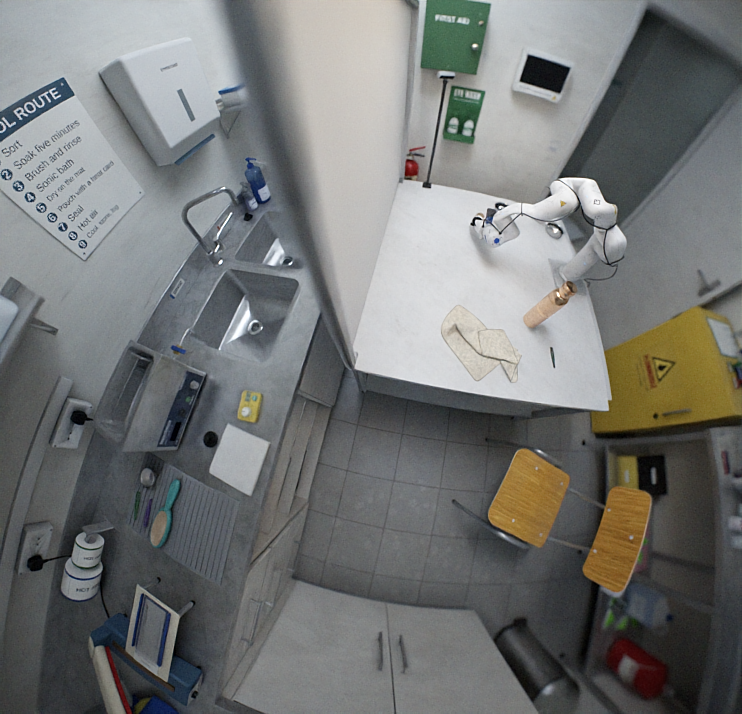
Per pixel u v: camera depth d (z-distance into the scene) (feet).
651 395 2.693
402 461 4.117
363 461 4.142
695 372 1.948
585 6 1.506
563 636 1.756
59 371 1.208
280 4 0.279
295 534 2.741
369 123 1.478
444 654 1.418
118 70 0.951
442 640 1.664
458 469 3.966
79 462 1.286
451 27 2.338
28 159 0.720
